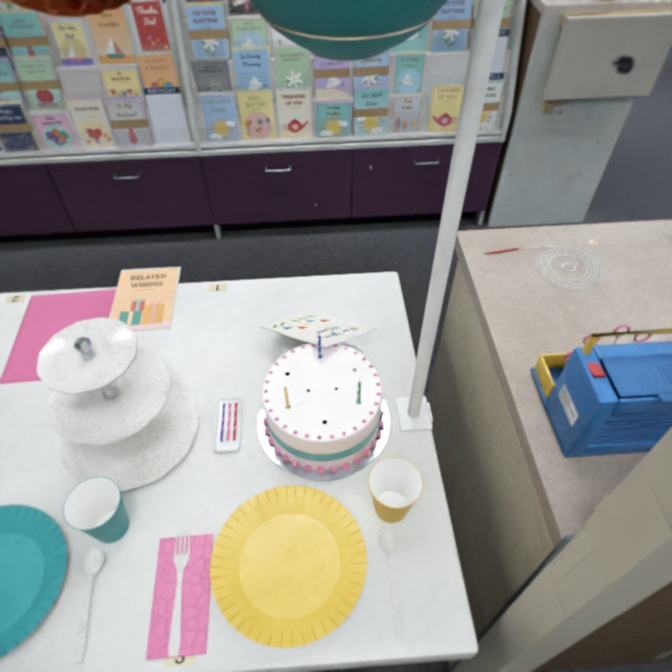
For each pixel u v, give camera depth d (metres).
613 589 0.491
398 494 0.866
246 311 1.142
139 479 0.884
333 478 0.887
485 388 0.928
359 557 0.792
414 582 0.784
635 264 0.987
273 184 2.238
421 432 0.946
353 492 0.875
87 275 2.307
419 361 0.841
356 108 2.050
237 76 1.980
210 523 0.845
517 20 1.919
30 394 1.009
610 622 0.941
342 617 0.738
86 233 2.448
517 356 0.851
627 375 0.648
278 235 2.466
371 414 0.853
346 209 2.358
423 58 1.984
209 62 1.887
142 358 0.910
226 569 0.788
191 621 0.751
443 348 1.213
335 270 2.308
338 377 0.903
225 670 0.716
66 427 0.824
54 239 2.462
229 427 0.947
